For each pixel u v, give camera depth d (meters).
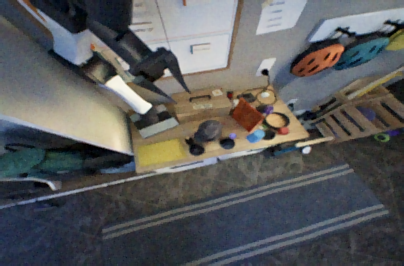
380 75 1.121
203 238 1.169
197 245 1.149
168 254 1.124
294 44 0.624
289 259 1.107
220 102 0.716
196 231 1.191
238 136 0.742
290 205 1.273
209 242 1.157
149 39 0.452
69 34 0.256
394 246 1.138
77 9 0.203
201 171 1.420
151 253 1.128
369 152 1.495
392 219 1.222
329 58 0.618
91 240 1.173
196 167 1.439
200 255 1.120
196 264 1.095
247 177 1.390
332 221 1.216
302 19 0.517
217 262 1.100
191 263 1.098
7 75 0.303
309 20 0.527
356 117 1.188
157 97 0.776
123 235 1.183
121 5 0.177
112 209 1.274
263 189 1.336
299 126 0.766
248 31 0.515
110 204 1.293
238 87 0.857
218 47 0.538
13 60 0.325
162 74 0.307
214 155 0.696
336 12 0.520
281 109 0.817
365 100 1.229
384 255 1.113
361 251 1.126
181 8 0.390
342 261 1.099
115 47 0.235
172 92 0.762
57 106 0.397
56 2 0.195
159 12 0.388
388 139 1.455
